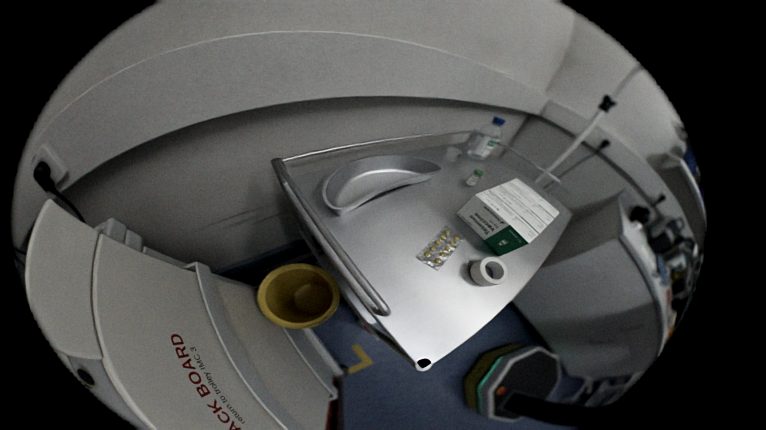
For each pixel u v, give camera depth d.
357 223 0.283
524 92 0.420
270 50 0.139
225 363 0.157
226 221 0.455
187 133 0.221
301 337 0.580
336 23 0.154
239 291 0.362
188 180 0.295
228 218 0.449
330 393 0.335
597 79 0.252
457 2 0.117
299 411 0.168
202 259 0.534
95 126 0.083
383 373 0.692
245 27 0.112
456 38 0.225
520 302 0.814
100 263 0.084
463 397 0.563
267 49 0.136
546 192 0.395
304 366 0.353
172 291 0.169
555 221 0.325
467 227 0.293
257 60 0.145
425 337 0.180
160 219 0.321
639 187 0.355
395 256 0.251
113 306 0.075
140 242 0.171
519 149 0.897
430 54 0.219
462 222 0.299
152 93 0.109
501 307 0.203
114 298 0.081
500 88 0.367
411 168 0.369
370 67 0.218
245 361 0.186
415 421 0.474
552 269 0.600
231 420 0.071
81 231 0.071
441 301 0.211
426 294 0.217
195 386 0.086
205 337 0.166
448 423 0.440
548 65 0.356
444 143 0.625
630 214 0.343
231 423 0.066
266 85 0.185
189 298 0.193
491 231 0.256
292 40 0.136
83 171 0.107
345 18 0.147
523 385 0.421
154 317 0.115
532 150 0.828
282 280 0.478
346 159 0.482
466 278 0.233
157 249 0.380
